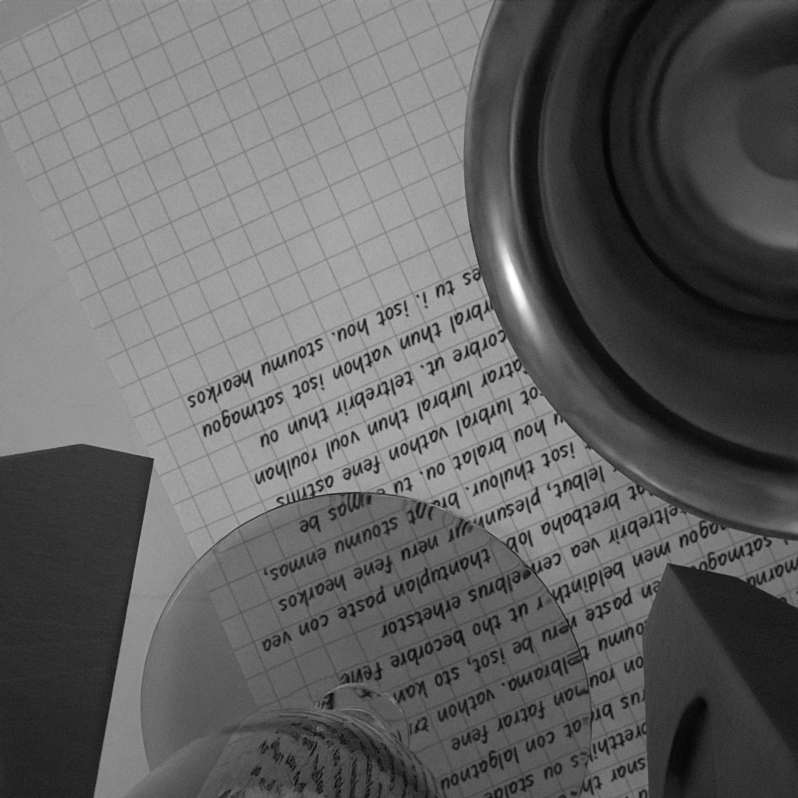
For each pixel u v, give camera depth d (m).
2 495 0.108
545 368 0.254
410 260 0.349
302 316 0.352
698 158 0.339
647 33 0.330
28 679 0.084
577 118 0.287
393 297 0.350
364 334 0.351
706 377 0.282
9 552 0.100
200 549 0.359
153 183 0.351
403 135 0.346
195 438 0.357
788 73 0.336
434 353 0.351
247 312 0.353
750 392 0.283
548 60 0.254
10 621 0.090
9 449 0.361
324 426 0.354
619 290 0.286
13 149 0.353
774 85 0.337
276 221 0.350
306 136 0.348
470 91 0.249
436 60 0.344
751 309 0.332
